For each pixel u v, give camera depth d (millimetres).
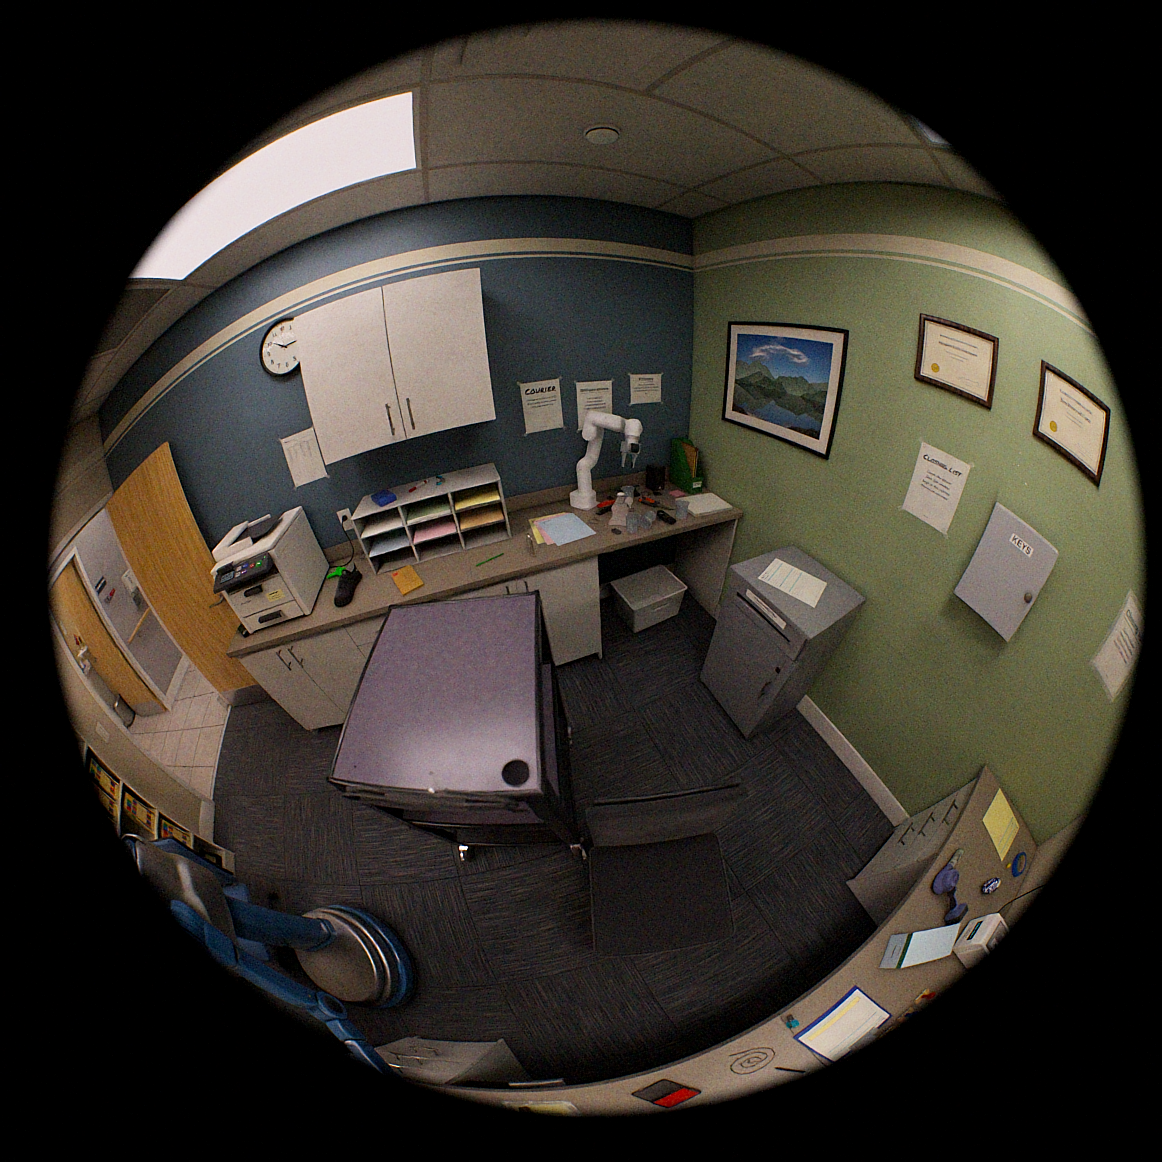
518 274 1195
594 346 1562
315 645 1223
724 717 1725
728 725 1679
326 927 446
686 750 1584
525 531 1716
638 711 1807
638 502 1948
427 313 939
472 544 1620
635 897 722
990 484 537
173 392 541
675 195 934
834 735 1416
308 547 1305
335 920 514
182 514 821
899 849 660
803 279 903
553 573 1577
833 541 1296
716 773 1455
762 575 1340
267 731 1442
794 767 1402
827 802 1190
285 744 1408
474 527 1545
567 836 928
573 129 421
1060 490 253
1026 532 400
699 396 1875
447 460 1610
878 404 881
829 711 1462
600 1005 505
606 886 758
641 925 634
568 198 992
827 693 1469
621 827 695
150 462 543
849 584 1254
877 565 1092
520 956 715
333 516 1469
